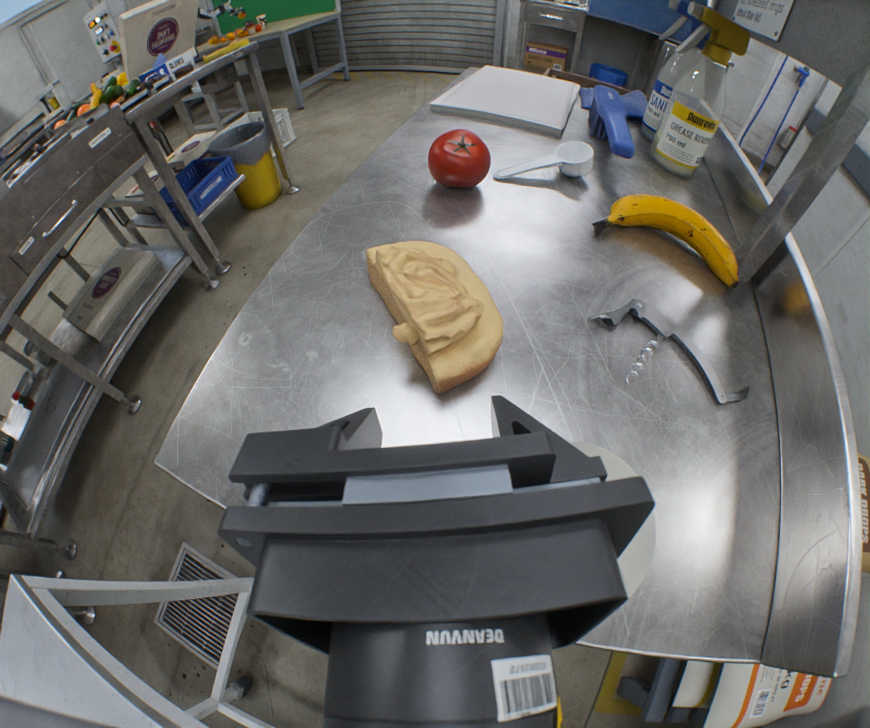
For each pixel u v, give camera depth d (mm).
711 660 146
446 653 55
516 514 69
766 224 219
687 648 153
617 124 316
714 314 260
